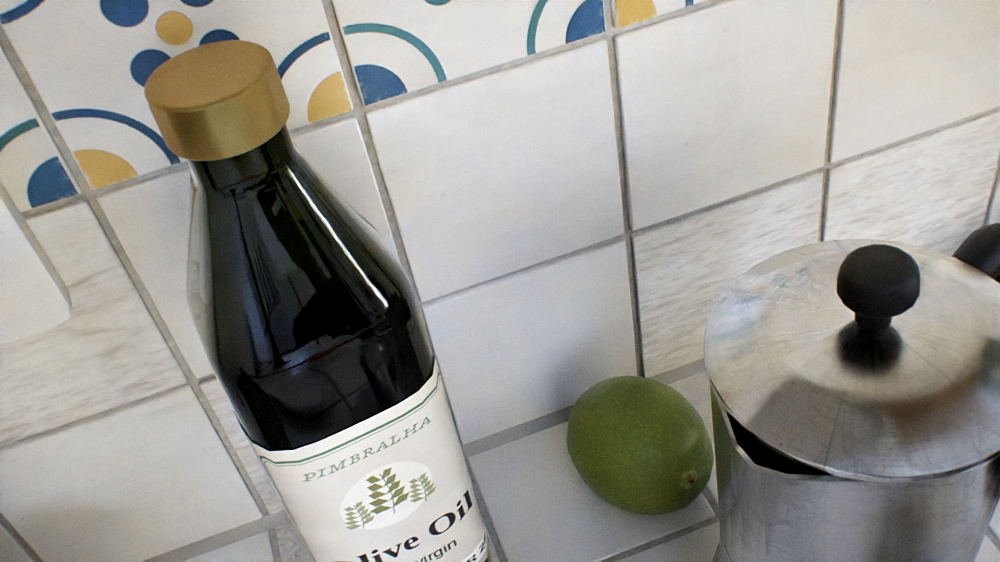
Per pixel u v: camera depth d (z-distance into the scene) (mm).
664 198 445
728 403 280
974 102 471
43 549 457
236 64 262
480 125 390
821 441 263
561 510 477
